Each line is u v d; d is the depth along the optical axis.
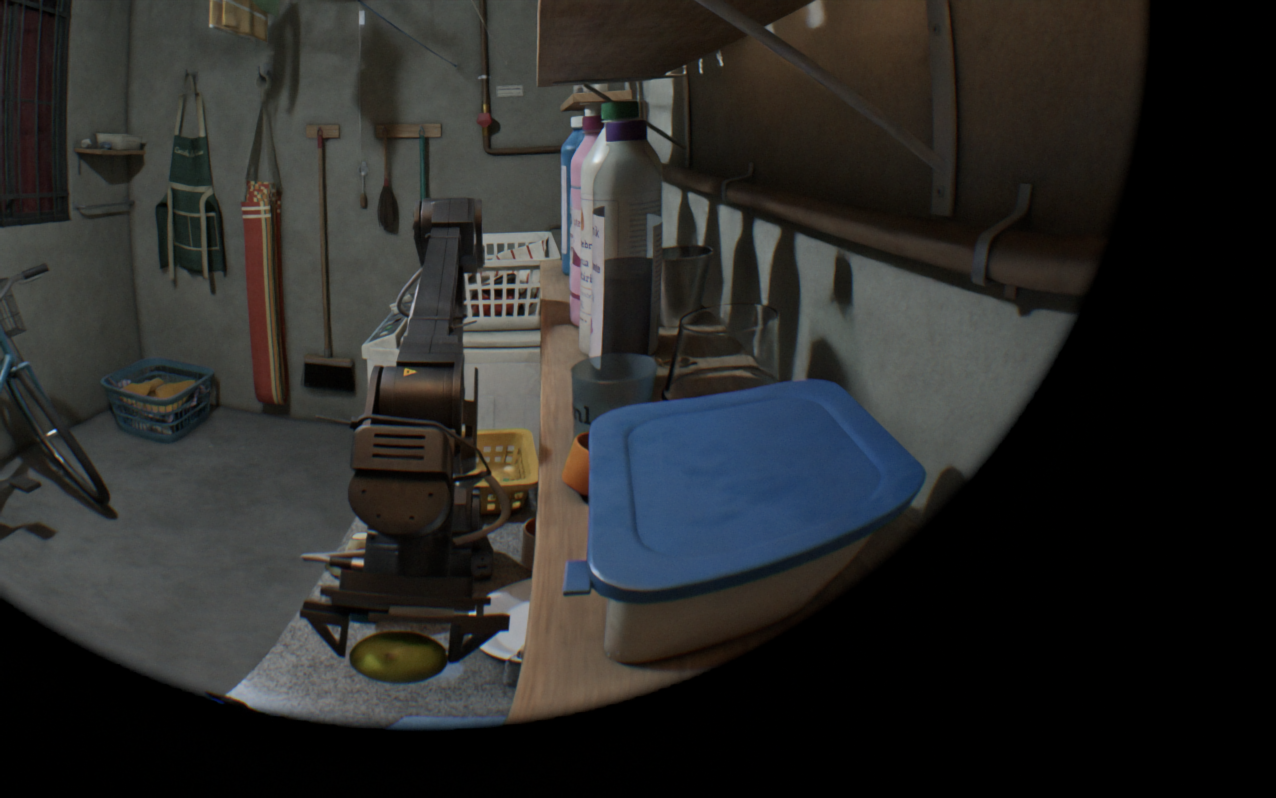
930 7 0.296
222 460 2.224
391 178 2.969
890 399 0.271
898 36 0.347
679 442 0.220
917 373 0.248
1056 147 0.161
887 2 0.363
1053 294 0.126
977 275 0.182
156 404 2.316
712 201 0.837
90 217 2.802
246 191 3.069
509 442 0.971
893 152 0.347
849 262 0.395
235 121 3.145
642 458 0.212
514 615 0.487
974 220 0.232
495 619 0.244
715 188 0.706
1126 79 0.098
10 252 2.183
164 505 1.720
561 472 0.335
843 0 0.437
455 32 3.049
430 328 0.503
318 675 0.334
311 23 3.173
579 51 0.645
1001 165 0.213
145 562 1.266
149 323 3.016
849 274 0.391
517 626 0.458
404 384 0.401
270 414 2.821
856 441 0.164
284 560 1.470
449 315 0.533
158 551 1.366
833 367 0.380
